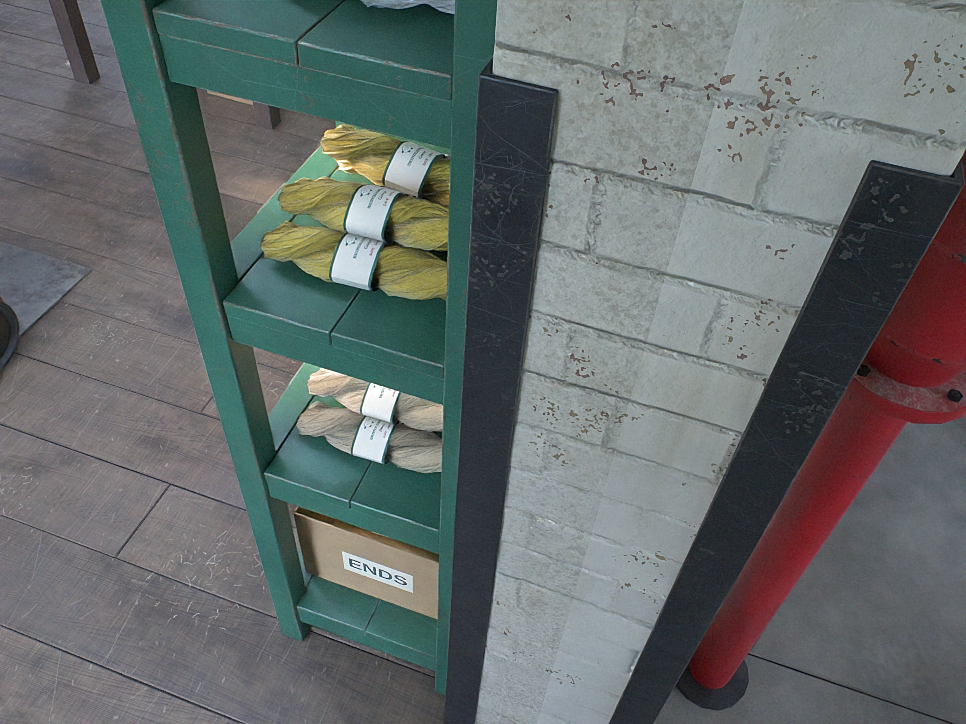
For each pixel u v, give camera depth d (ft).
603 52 1.686
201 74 2.311
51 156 8.463
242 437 3.581
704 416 2.310
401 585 4.582
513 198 1.984
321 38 2.142
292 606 4.724
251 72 2.248
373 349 2.888
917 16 1.450
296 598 4.729
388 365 2.934
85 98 9.278
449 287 2.526
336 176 3.570
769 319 2.002
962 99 1.519
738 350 2.101
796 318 1.974
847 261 1.800
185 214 2.701
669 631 3.143
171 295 7.140
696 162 1.784
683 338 2.135
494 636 3.728
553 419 2.541
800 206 1.773
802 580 5.570
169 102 2.398
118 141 8.723
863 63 1.533
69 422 6.128
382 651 4.807
